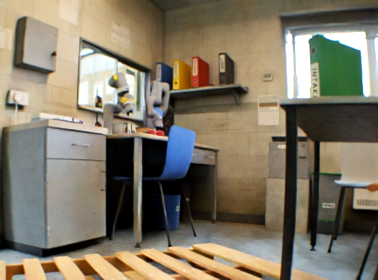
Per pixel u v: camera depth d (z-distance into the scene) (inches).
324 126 55.89
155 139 90.11
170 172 91.87
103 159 87.43
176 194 120.63
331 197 104.13
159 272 50.16
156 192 133.38
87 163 82.19
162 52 143.98
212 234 107.64
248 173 130.03
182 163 96.33
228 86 120.22
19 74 81.33
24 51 77.44
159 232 110.55
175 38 140.80
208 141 137.29
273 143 112.45
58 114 95.04
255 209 129.67
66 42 94.59
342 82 48.70
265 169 126.54
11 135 76.72
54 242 73.92
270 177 113.94
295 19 114.82
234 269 51.81
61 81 94.73
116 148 112.84
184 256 61.21
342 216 103.30
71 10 94.48
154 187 133.67
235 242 94.84
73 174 78.18
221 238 100.88
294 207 42.79
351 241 94.01
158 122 100.86
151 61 136.68
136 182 85.70
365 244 89.12
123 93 96.64
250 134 128.35
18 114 82.58
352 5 101.54
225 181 135.00
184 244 91.94
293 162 42.41
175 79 129.79
